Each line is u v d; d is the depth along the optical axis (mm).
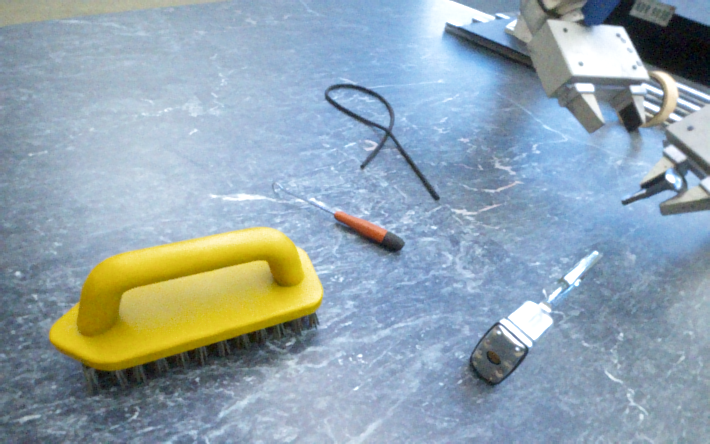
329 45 756
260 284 275
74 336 230
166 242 346
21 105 479
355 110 570
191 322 247
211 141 468
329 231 381
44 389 244
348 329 305
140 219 362
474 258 378
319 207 391
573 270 267
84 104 497
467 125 580
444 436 254
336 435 247
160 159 431
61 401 240
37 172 392
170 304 254
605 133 626
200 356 262
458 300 338
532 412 273
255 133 493
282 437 242
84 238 337
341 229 385
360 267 352
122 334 235
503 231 413
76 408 238
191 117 503
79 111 483
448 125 572
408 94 634
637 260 406
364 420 256
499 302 342
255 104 548
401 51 782
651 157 586
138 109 502
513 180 487
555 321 334
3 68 545
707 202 371
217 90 565
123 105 505
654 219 465
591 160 552
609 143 601
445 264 368
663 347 327
